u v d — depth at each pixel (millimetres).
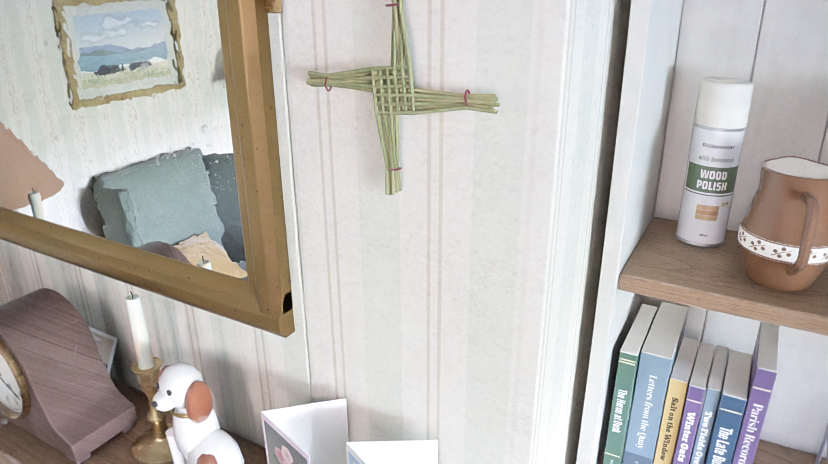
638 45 625
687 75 813
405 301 696
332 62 636
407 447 720
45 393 871
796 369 869
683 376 777
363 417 795
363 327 741
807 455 891
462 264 642
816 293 677
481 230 617
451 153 604
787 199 647
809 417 882
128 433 944
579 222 669
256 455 903
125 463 884
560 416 776
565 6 506
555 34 518
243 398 910
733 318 890
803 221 643
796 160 704
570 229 640
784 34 743
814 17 722
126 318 995
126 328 1006
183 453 813
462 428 718
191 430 793
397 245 674
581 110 593
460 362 687
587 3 546
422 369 718
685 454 796
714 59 791
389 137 617
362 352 756
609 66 660
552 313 640
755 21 754
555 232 591
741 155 813
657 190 883
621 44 692
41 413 872
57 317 908
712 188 764
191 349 933
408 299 692
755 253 679
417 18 574
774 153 793
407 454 724
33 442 921
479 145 587
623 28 686
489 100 553
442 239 643
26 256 1094
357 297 729
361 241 697
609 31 633
